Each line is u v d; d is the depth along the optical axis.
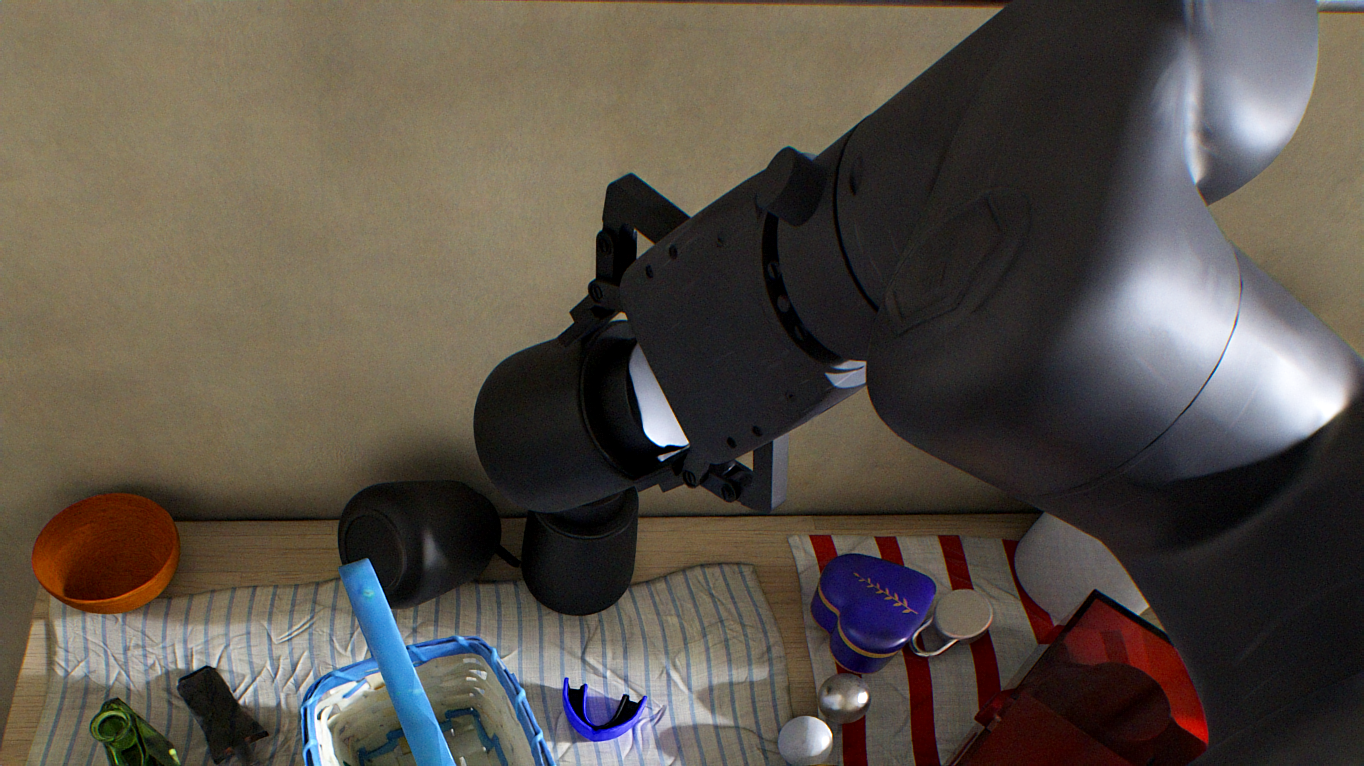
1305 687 0.211
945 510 0.842
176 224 0.559
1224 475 0.233
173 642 0.755
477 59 0.481
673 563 0.807
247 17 0.459
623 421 0.465
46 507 0.795
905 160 0.263
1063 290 0.194
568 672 0.754
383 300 0.614
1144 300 0.196
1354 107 0.520
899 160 0.265
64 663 0.743
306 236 0.570
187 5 0.454
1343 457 0.232
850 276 0.295
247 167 0.529
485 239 0.576
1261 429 0.225
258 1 0.453
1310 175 0.556
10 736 0.715
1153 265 0.194
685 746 0.728
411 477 0.776
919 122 0.258
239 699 0.734
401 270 0.594
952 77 0.249
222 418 0.707
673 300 0.379
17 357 0.647
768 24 0.470
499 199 0.552
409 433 0.728
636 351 0.455
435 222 0.564
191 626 0.762
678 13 0.464
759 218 0.326
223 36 0.467
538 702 0.741
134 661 0.747
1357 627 0.212
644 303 0.395
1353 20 0.478
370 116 0.505
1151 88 0.199
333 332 0.637
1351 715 0.140
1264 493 0.240
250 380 0.673
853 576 0.736
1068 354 0.199
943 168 0.242
